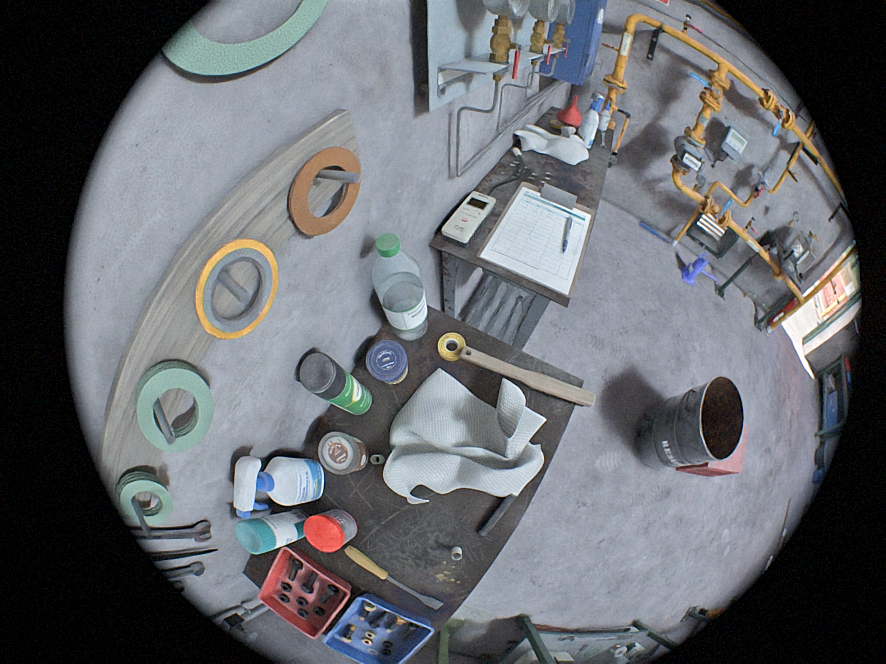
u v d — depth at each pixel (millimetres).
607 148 965
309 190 258
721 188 1296
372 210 415
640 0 558
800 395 1179
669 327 1544
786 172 665
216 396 241
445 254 730
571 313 1571
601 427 1270
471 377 584
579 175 835
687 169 1196
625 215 2011
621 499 1074
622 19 768
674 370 1406
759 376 1343
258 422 334
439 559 400
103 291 72
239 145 163
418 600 342
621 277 1708
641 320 1562
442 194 612
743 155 964
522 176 806
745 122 768
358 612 304
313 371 376
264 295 243
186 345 171
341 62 200
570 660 379
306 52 155
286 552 340
